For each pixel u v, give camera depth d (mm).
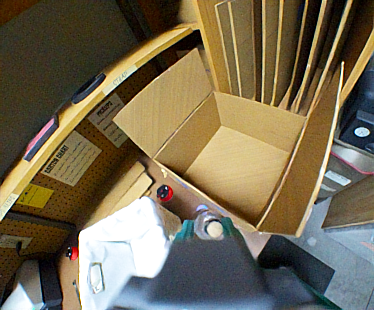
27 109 331
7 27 215
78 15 315
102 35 394
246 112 460
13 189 204
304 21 227
